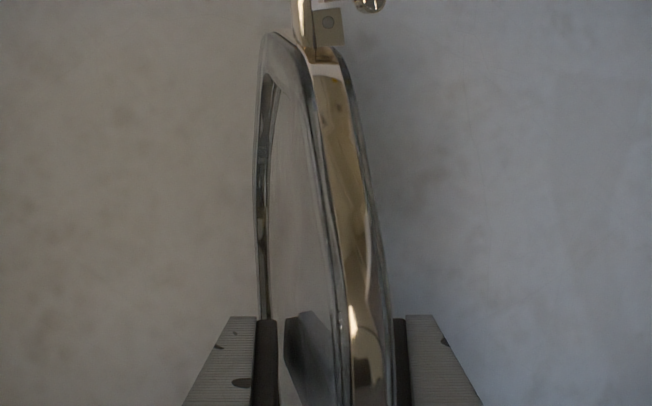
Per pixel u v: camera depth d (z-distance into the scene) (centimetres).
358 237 9.1
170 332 14.6
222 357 11.4
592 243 15.4
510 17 14.9
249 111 14.5
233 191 14.5
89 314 14.4
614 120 15.3
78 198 14.2
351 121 9.6
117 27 14.1
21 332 14.3
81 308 14.4
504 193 15.1
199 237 14.5
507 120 15.0
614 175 15.3
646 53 15.2
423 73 14.8
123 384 14.6
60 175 14.2
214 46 14.3
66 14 13.9
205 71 14.3
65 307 14.4
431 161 14.9
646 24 15.2
